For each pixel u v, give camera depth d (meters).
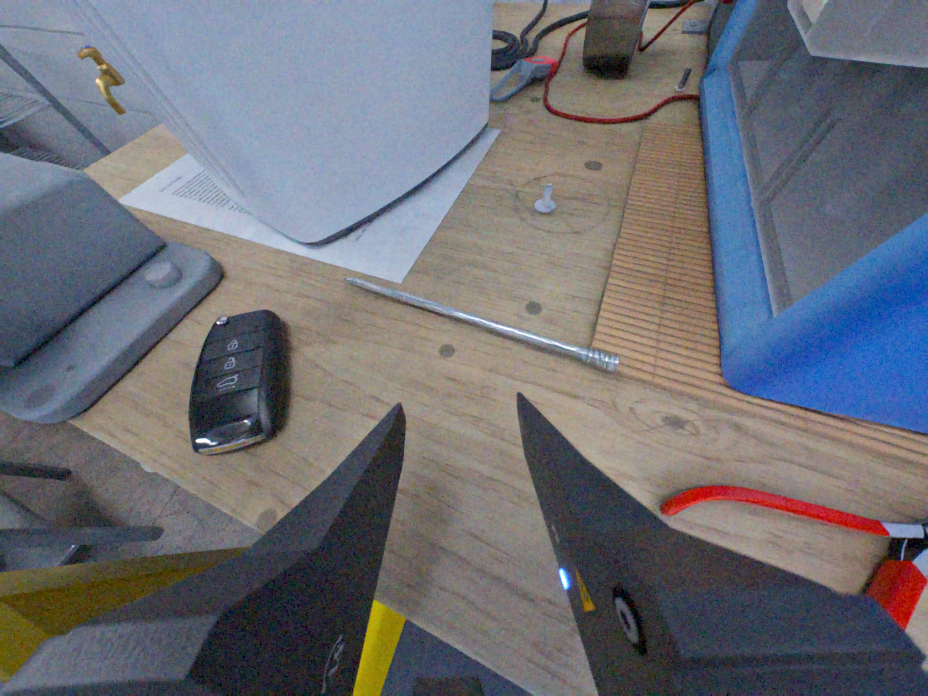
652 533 0.058
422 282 0.208
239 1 0.128
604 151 0.271
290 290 0.212
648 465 0.142
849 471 0.135
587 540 0.062
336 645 0.071
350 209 0.222
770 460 0.140
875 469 0.135
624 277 0.192
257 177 0.179
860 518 0.119
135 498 1.013
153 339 0.192
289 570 0.057
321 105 0.170
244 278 0.221
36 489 1.050
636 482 0.138
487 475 0.144
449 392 0.166
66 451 1.110
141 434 0.166
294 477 0.149
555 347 0.164
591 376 0.166
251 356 0.167
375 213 0.238
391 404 0.165
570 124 0.298
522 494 0.139
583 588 0.069
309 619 0.062
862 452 0.139
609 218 0.227
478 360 0.175
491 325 0.175
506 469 0.145
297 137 0.172
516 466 0.145
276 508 0.143
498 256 0.215
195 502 0.994
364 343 0.186
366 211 0.231
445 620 0.119
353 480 0.081
